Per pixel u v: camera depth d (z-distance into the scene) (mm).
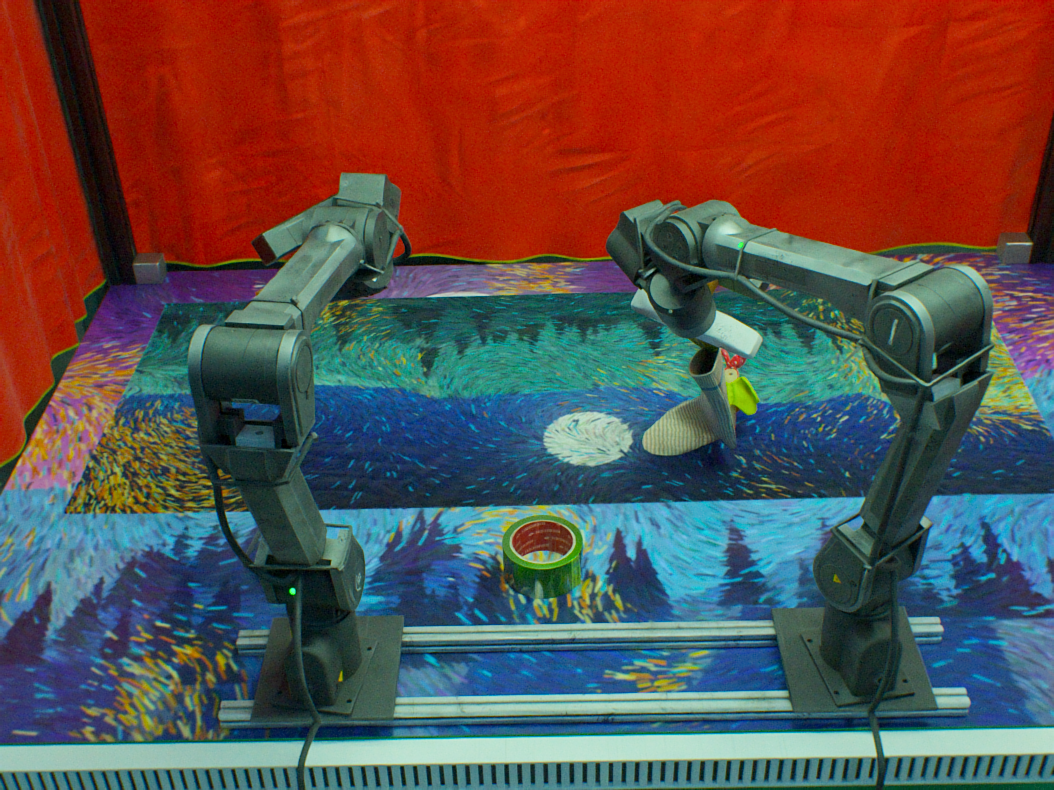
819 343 1794
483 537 1480
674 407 1622
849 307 1071
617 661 1318
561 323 1856
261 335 990
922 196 1966
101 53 1836
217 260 2021
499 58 1821
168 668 1327
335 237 1186
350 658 1256
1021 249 1948
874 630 1200
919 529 1178
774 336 1812
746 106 1879
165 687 1306
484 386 1730
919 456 1066
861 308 1060
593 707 1243
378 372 1765
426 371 1763
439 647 1330
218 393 994
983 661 1304
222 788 1249
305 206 1955
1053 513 1488
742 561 1436
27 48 1732
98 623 1383
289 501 1061
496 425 1656
